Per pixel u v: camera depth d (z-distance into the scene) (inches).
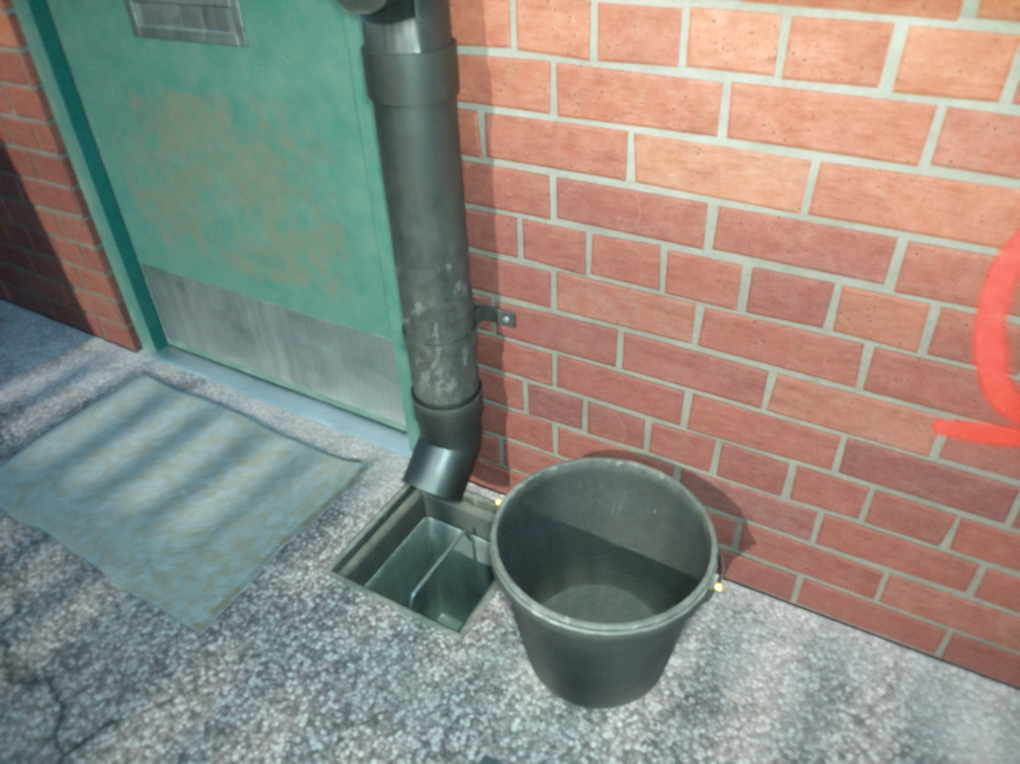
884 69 30.08
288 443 63.21
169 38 52.43
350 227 53.82
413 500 59.29
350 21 42.43
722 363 41.52
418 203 39.10
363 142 46.85
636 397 45.95
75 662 47.11
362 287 56.68
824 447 41.14
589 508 47.36
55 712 44.32
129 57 55.87
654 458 48.21
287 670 46.31
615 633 36.15
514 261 45.22
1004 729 41.43
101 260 69.97
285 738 42.73
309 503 57.43
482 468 57.52
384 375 61.12
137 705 44.61
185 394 69.35
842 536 43.79
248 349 69.32
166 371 73.21
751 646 46.54
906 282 34.08
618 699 42.73
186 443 63.92
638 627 36.10
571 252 42.57
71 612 50.27
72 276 74.33
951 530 40.07
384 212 49.20
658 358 43.54
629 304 42.51
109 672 46.47
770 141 33.75
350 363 62.56
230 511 57.24
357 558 54.55
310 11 45.35
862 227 33.93
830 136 32.36
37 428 66.64
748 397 41.85
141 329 74.54
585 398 48.40
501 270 45.91
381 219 49.68
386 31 34.17
